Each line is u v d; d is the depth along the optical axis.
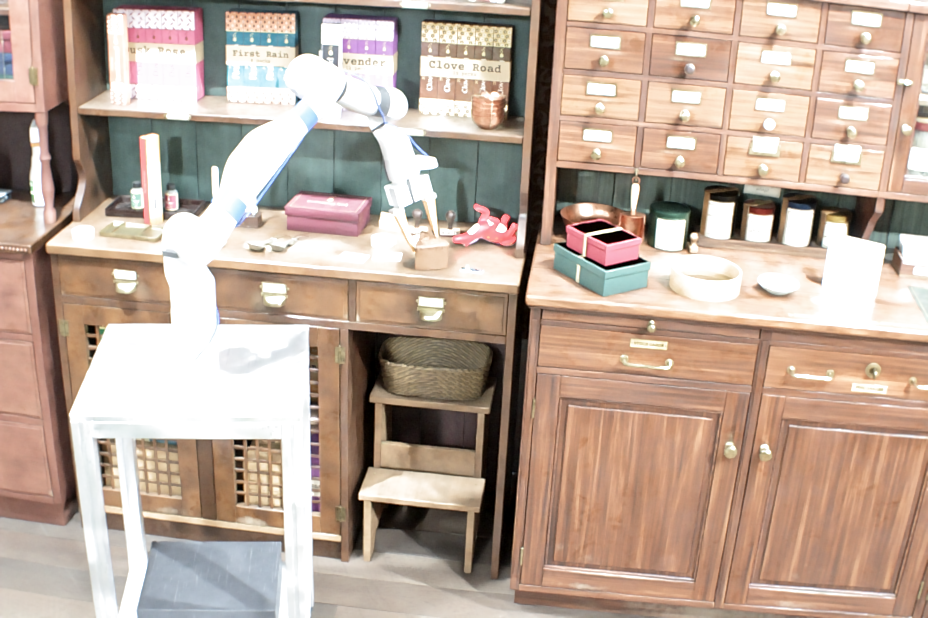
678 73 2.724
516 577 2.990
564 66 2.750
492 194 3.133
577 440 2.813
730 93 2.728
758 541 2.870
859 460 2.747
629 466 2.825
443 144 3.094
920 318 2.636
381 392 3.200
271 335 2.654
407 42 2.994
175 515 3.222
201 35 3.021
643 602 3.038
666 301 2.651
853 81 2.678
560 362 2.731
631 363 2.711
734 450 2.734
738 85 2.717
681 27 2.679
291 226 3.057
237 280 2.902
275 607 2.630
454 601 3.082
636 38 2.702
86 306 2.986
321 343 2.948
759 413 2.724
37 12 2.800
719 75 2.713
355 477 3.213
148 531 3.270
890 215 3.018
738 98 2.730
